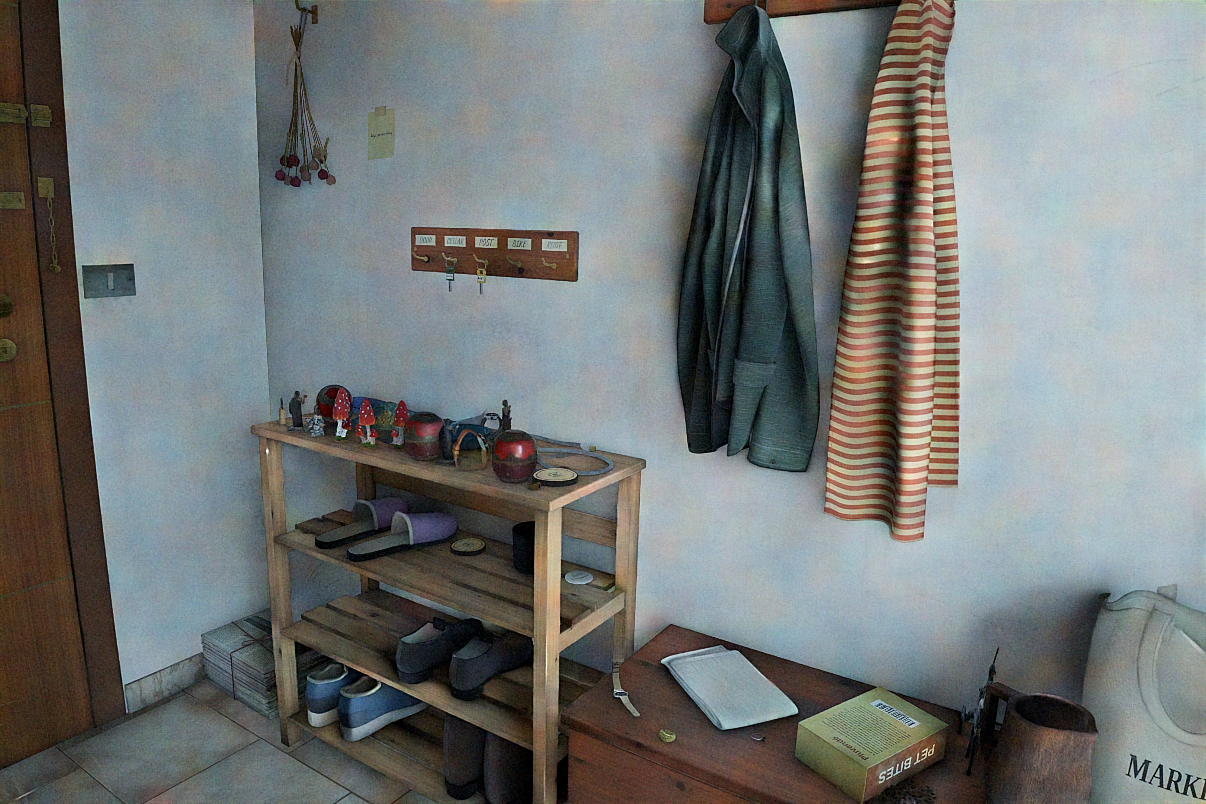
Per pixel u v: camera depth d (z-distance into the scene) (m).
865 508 1.337
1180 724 0.987
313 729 1.866
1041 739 0.995
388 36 1.820
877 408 1.293
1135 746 1.023
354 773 1.846
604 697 1.363
